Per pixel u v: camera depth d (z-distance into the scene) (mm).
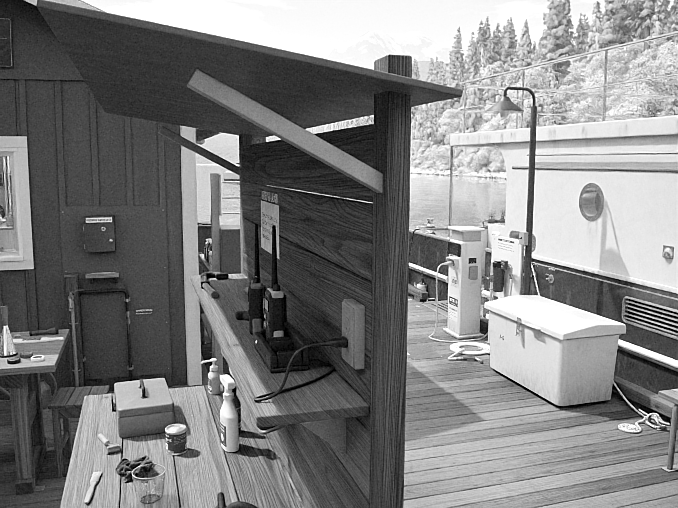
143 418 2194
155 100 1780
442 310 8168
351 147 1248
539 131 6476
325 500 1530
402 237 1098
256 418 1138
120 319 5139
